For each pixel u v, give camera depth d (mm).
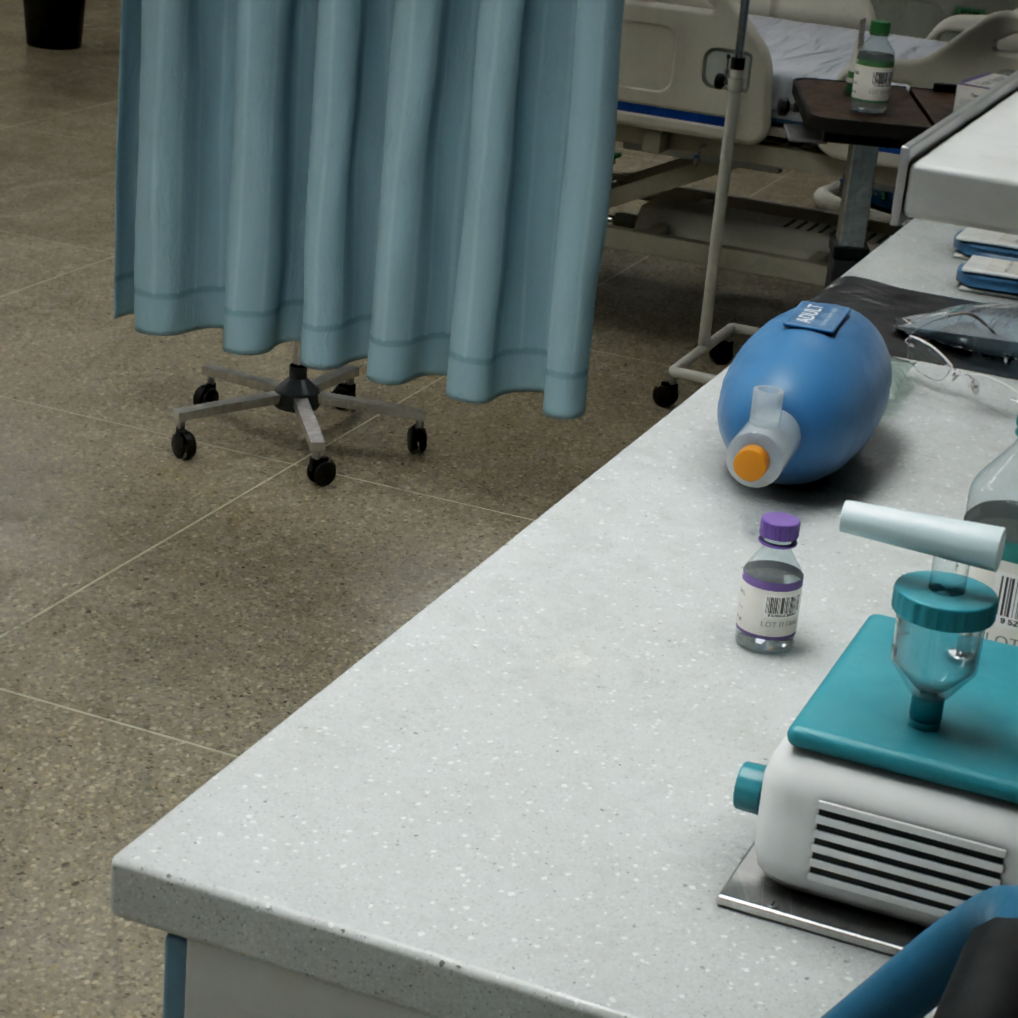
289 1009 1075
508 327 3756
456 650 1340
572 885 1089
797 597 1366
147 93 3789
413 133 3628
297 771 1177
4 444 4201
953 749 1050
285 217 3859
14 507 3901
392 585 3712
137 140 3955
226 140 3901
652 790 1191
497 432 4515
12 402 4436
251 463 4217
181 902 1069
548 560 1491
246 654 3406
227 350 3884
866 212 3630
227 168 3920
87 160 6571
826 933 1062
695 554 1524
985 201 839
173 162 3833
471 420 4574
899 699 1099
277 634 3486
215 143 3898
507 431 4526
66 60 8107
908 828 1036
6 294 5162
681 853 1128
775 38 5425
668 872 1109
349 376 4515
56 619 3470
